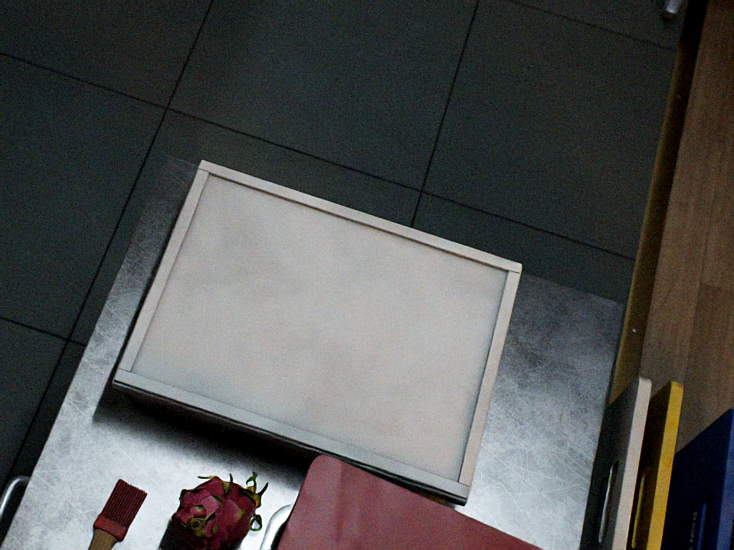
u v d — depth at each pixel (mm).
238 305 1413
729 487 1425
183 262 1430
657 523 1395
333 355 1399
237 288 1423
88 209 2521
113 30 2731
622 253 2623
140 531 1363
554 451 1464
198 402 1348
